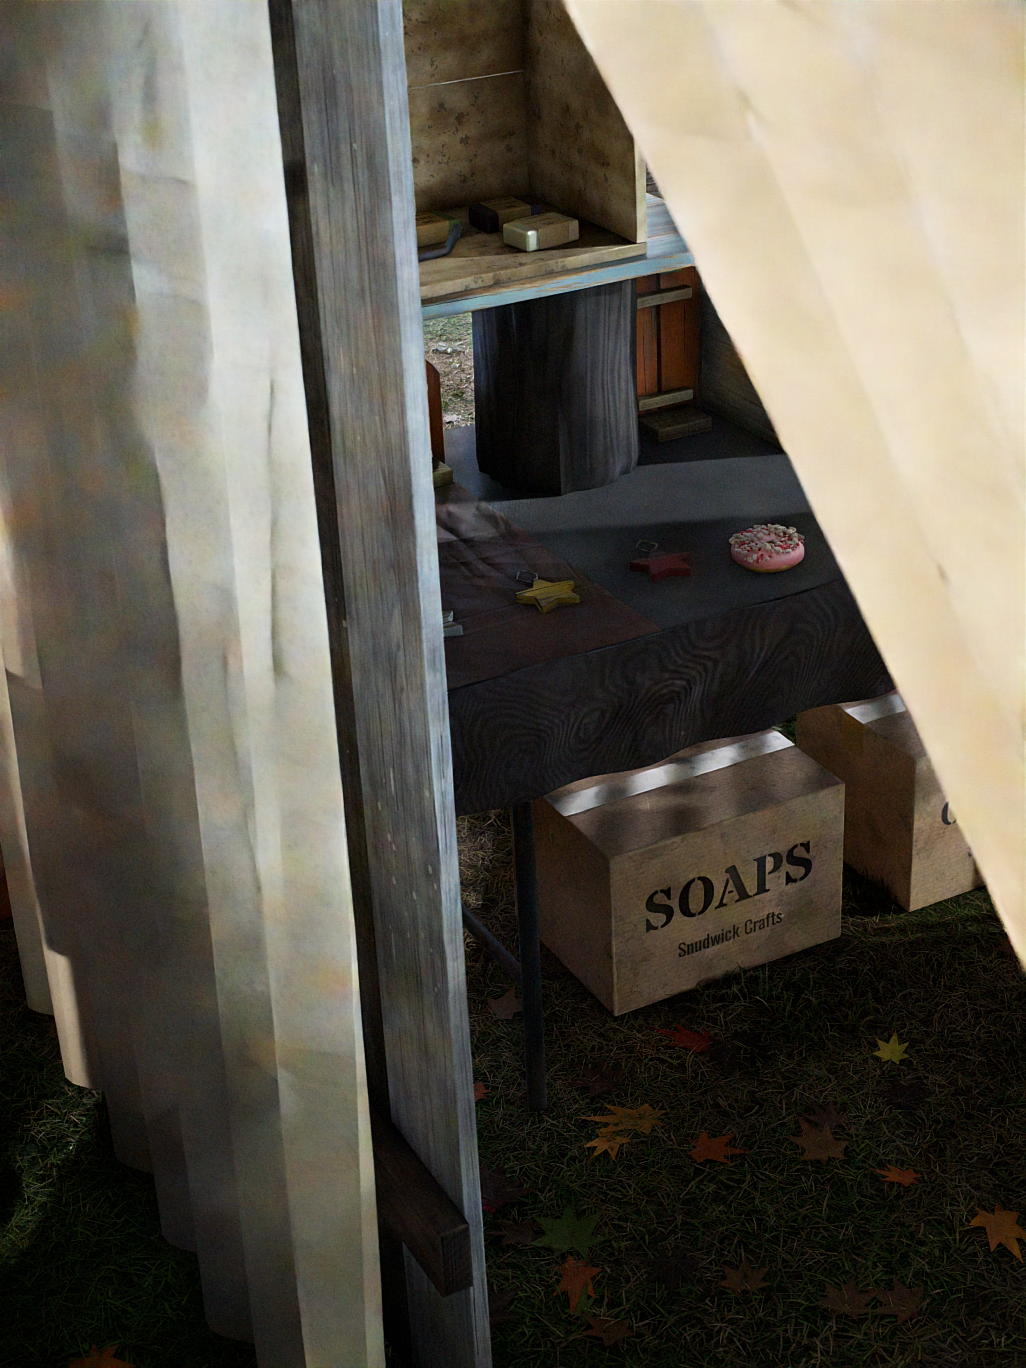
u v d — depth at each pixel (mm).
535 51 2892
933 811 3175
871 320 910
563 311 2820
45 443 2176
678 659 2583
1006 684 882
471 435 3147
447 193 2953
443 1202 2155
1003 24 816
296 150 1827
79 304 2045
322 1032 1882
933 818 3181
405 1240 2212
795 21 924
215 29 1490
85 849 2535
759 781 3084
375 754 2030
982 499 890
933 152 839
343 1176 1958
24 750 2672
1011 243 829
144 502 1979
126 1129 2707
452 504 2920
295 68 1785
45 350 2109
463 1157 2105
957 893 3269
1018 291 829
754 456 3024
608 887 2951
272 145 1485
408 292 1714
